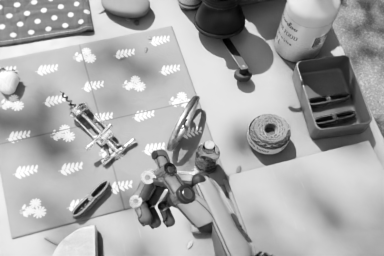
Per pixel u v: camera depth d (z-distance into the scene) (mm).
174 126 1020
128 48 1087
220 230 639
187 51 1092
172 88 1054
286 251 916
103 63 1070
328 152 995
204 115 1034
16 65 1060
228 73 1075
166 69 1071
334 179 974
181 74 1067
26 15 1107
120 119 1021
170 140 957
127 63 1073
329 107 1048
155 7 1134
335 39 1119
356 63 1920
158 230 937
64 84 1047
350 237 931
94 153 990
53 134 1003
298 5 956
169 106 1037
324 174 977
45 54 1073
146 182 671
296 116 1041
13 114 1016
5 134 999
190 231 939
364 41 1960
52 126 1009
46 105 1026
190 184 659
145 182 672
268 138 960
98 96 1039
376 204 958
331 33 1125
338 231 935
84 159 985
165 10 1132
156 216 701
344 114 1040
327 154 994
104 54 1079
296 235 928
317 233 931
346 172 981
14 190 955
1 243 918
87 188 962
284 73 1080
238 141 1014
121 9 1085
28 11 1111
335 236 931
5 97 1030
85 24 1094
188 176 661
